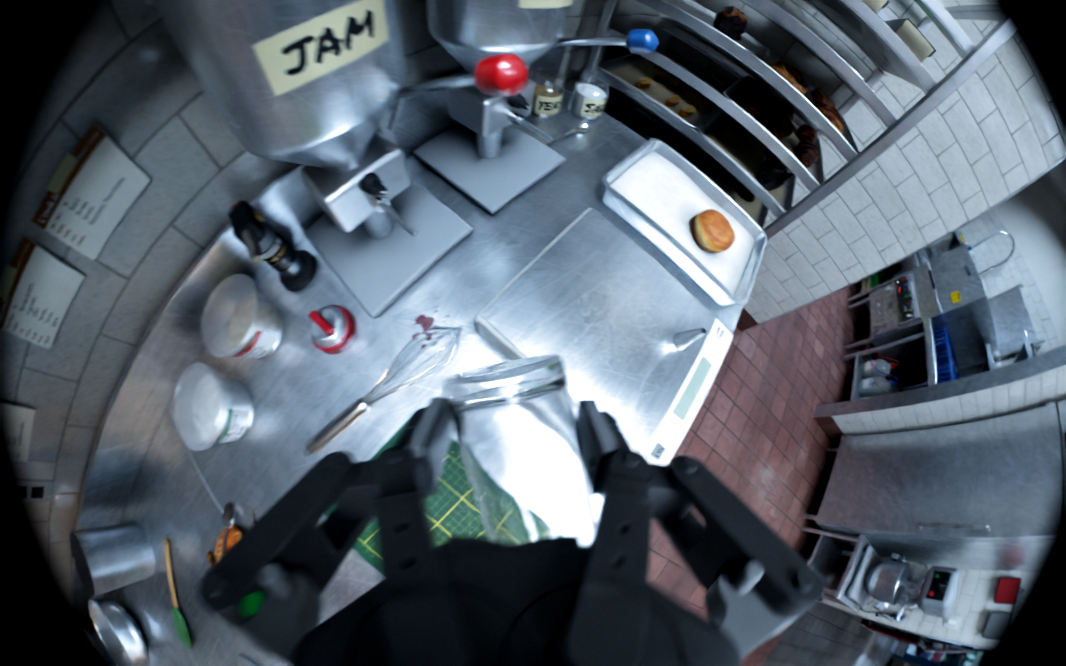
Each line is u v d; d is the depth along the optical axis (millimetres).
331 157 195
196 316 245
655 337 356
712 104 692
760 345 1592
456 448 334
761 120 500
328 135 156
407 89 219
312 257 359
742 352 1545
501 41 221
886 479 830
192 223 195
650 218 445
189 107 111
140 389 168
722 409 1404
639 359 343
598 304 355
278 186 276
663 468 83
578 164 523
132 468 150
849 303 2057
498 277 418
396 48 152
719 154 561
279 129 126
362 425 321
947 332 842
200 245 222
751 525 52
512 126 499
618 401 322
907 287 1276
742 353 1543
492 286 412
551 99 502
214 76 67
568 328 338
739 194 721
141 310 159
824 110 338
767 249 1103
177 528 169
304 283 348
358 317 361
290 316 339
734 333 1572
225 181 211
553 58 522
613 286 367
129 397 147
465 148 460
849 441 1260
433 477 87
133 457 154
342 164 227
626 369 336
